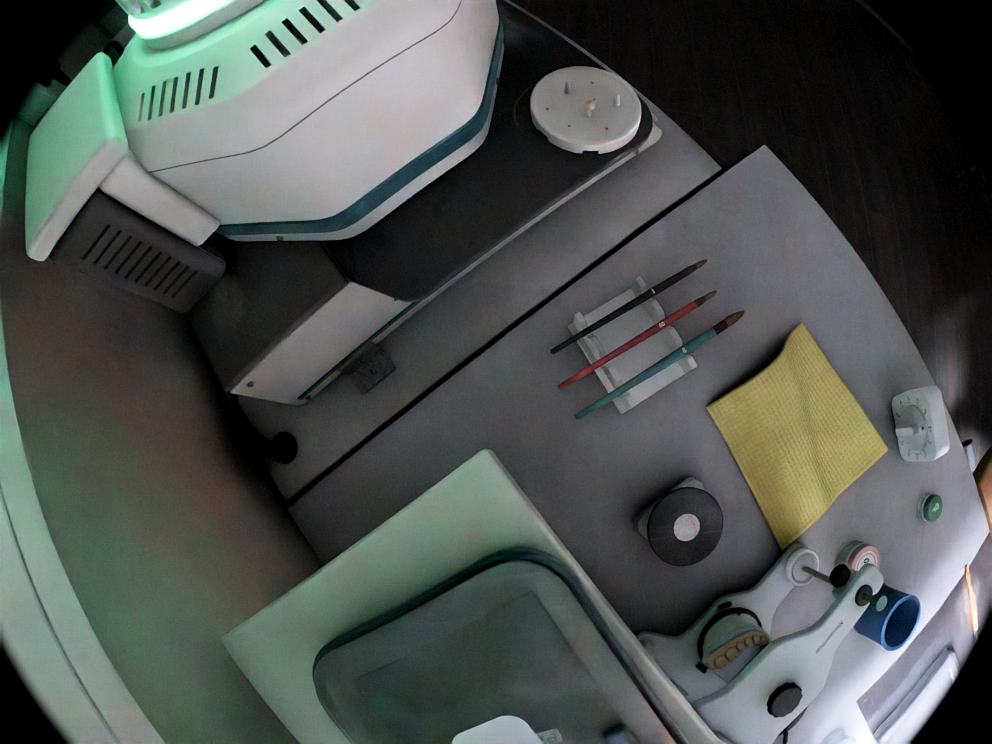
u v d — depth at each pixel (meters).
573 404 0.436
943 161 1.134
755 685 0.253
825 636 0.250
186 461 0.368
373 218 0.313
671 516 0.367
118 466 0.281
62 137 0.182
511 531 0.230
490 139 0.327
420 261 0.323
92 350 0.315
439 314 0.466
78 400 0.271
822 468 0.391
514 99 0.329
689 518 0.364
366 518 0.449
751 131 1.259
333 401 0.471
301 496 0.460
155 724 0.167
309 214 0.280
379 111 0.228
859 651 0.362
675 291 0.434
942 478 0.367
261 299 0.337
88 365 0.301
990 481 0.346
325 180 0.250
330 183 0.255
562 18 1.391
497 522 0.232
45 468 0.207
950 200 1.121
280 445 0.462
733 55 1.295
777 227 0.426
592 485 0.426
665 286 0.407
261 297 0.337
